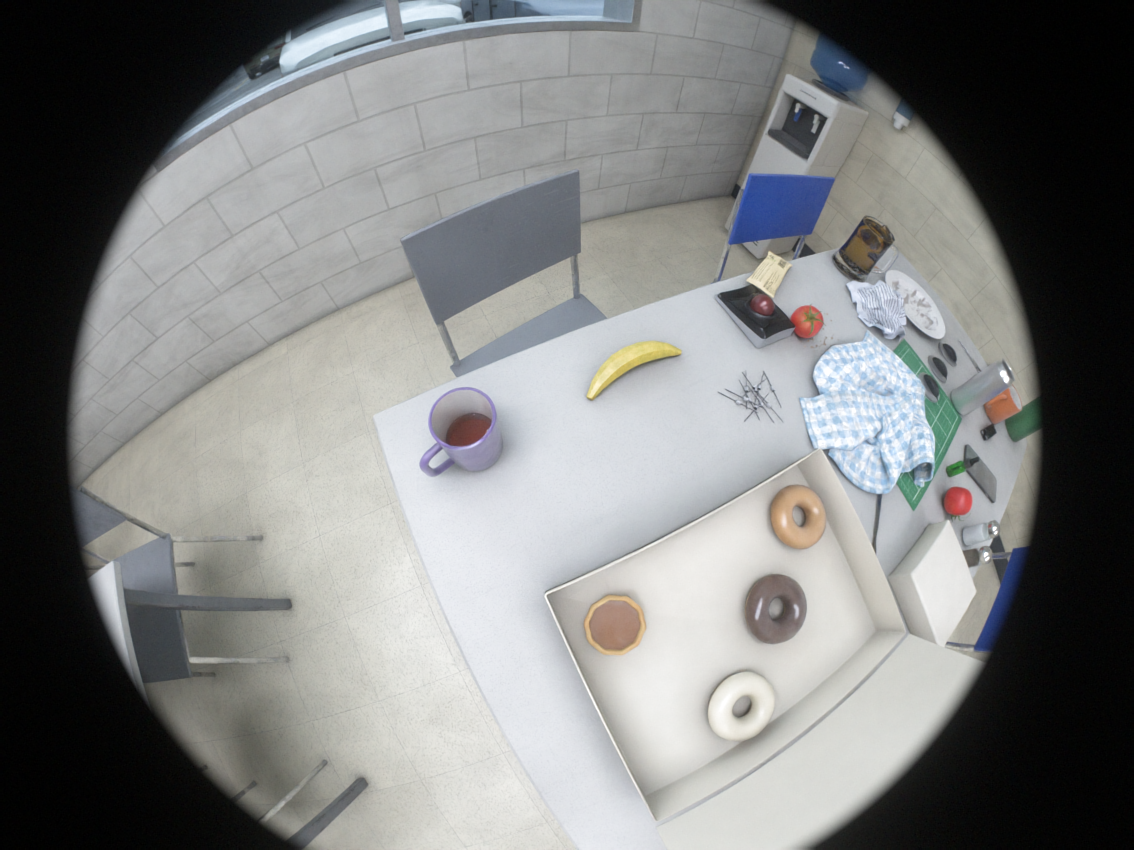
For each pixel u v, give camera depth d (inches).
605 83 42.69
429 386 54.09
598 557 17.54
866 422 19.19
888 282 26.21
